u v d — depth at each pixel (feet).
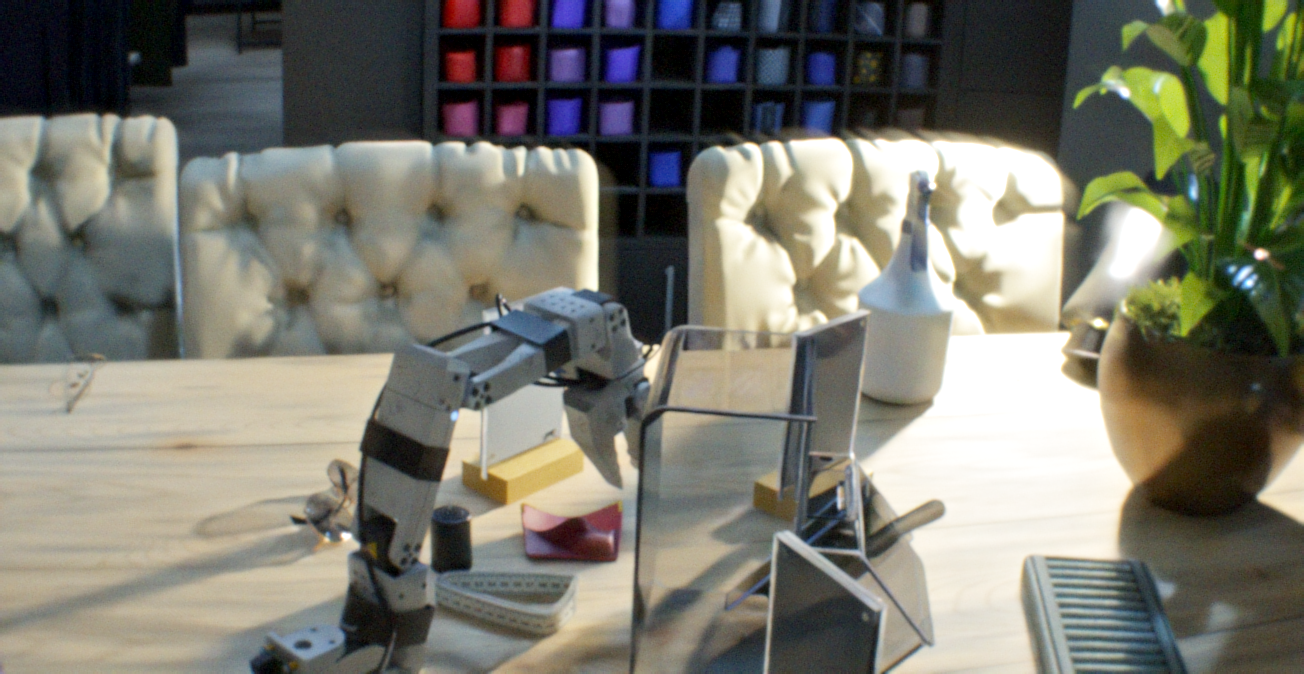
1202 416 3.835
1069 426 4.795
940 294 4.818
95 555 3.582
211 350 5.100
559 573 3.560
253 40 30.510
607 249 9.413
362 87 8.822
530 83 8.898
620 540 3.818
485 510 4.014
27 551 3.560
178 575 3.527
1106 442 4.671
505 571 3.553
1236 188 3.821
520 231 5.413
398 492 2.908
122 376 4.812
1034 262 5.806
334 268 5.172
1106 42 9.068
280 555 3.679
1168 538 3.990
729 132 9.467
